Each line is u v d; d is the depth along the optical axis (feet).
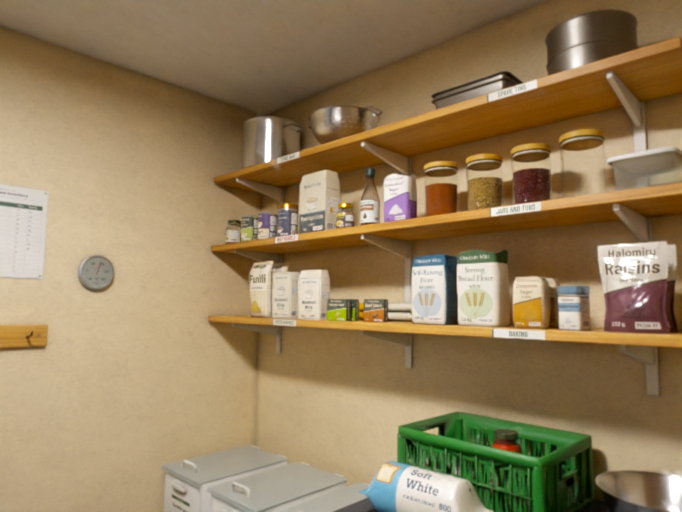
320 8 5.060
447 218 4.432
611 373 4.216
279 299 6.068
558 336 3.688
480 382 5.038
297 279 6.006
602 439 4.221
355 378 6.194
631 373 4.112
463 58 5.483
